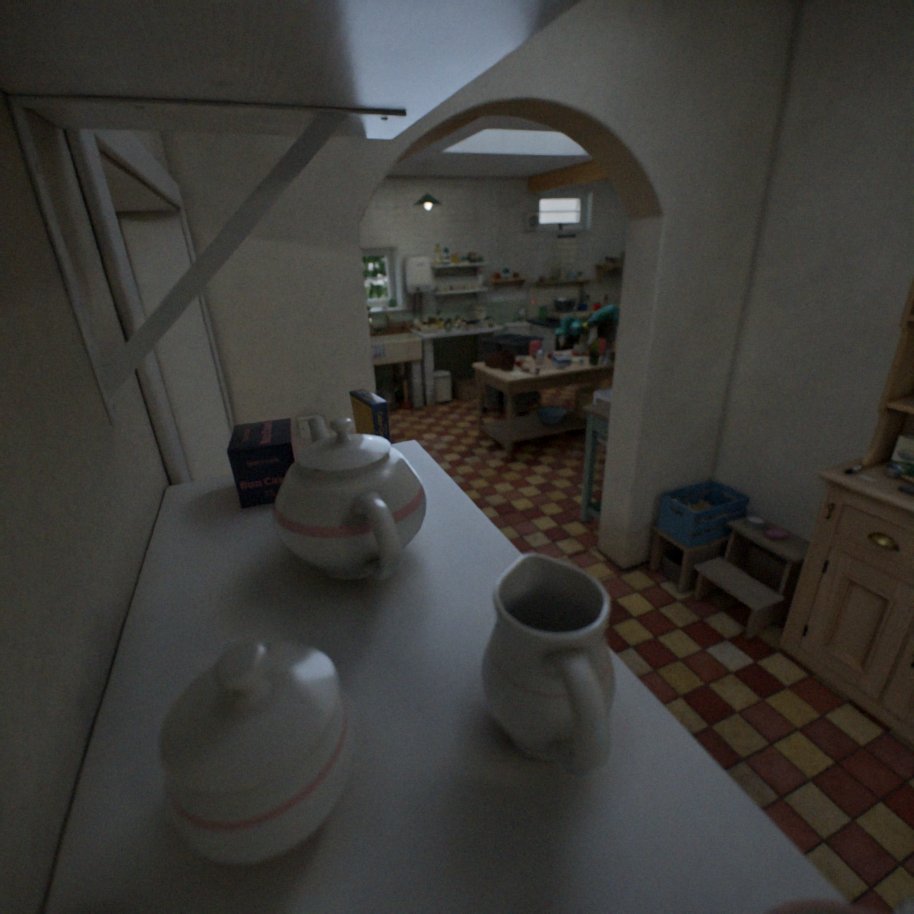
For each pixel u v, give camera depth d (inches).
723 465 113.16
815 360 90.32
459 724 12.03
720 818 9.89
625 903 8.69
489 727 11.92
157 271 59.58
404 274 232.31
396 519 16.11
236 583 17.46
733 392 107.25
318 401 73.89
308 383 72.37
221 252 18.23
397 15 10.80
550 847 9.55
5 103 14.35
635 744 11.39
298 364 70.87
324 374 72.81
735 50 80.07
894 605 73.81
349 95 16.41
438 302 242.23
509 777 10.81
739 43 79.90
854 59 75.96
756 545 109.05
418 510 17.03
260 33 11.40
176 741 8.81
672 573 111.56
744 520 103.07
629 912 8.57
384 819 10.13
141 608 16.46
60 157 18.69
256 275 64.83
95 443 16.59
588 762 8.62
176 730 9.00
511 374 169.48
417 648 14.31
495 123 127.92
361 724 12.14
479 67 14.28
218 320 64.97
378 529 14.25
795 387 94.62
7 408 11.41
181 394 65.33
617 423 107.99
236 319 65.75
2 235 12.76
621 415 106.28
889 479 75.29
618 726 11.82
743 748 75.62
